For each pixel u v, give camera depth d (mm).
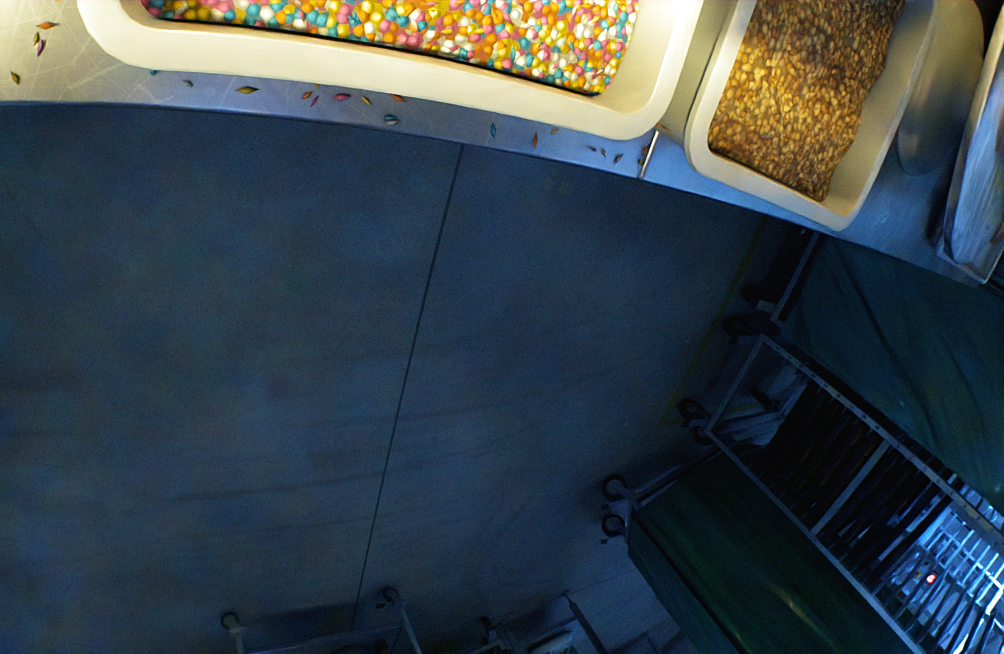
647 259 1611
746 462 2150
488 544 2225
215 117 888
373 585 2045
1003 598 2729
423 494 1811
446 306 1385
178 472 1310
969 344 1167
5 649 1386
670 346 1944
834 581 1664
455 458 1767
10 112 696
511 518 2171
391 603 2036
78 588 1381
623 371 1897
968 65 266
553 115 155
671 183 249
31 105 121
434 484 1804
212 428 1281
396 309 1323
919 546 1725
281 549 1673
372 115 173
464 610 2563
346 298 1243
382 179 1111
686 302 1831
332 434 1471
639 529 2108
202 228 997
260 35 114
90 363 1033
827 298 1619
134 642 1655
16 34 107
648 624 4770
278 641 2033
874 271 1453
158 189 912
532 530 2321
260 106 155
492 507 2053
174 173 910
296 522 1624
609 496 2267
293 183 1032
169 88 139
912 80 226
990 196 283
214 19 119
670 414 2254
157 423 1199
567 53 166
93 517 1261
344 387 1393
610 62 173
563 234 1411
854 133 257
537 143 206
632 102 171
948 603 3173
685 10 150
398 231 1201
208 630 1788
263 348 1220
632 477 2451
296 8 124
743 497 2047
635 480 2487
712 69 170
